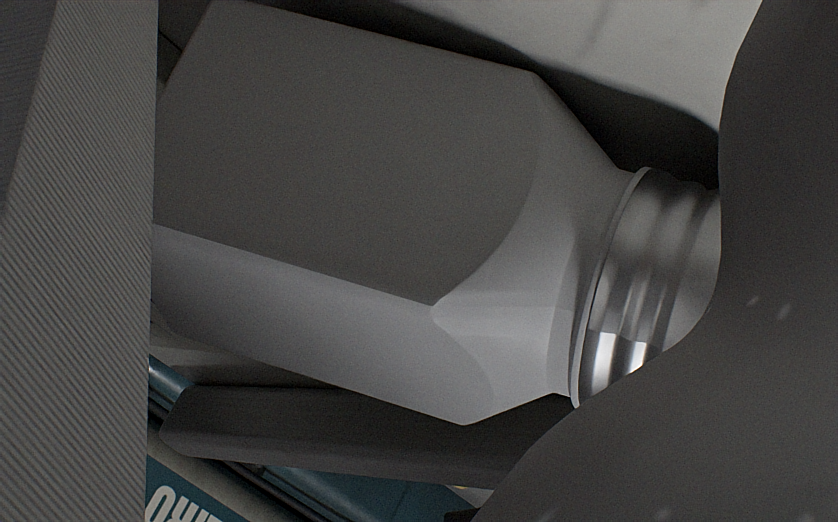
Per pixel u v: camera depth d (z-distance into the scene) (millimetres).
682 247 241
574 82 256
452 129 252
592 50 245
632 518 111
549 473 116
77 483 55
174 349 520
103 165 65
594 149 256
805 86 134
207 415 520
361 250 244
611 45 242
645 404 119
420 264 242
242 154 255
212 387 531
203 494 969
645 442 116
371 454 431
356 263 243
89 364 58
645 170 254
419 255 242
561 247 244
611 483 113
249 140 256
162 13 305
